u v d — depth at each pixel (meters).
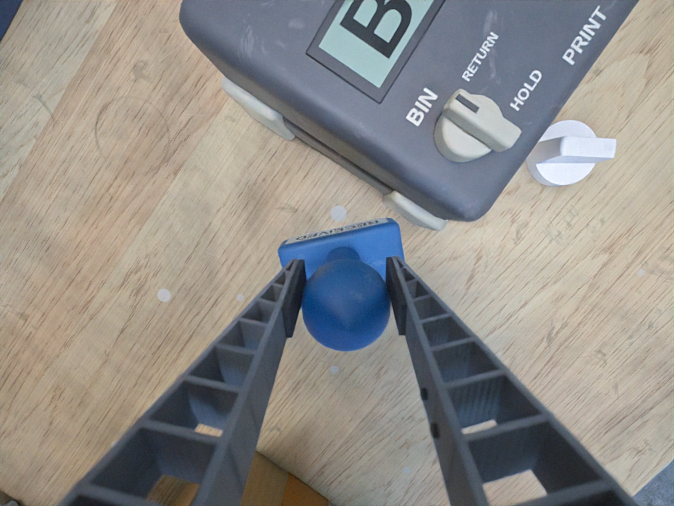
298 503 0.247
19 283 0.248
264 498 0.234
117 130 0.229
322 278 0.089
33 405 0.264
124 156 0.232
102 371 0.258
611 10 0.112
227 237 0.239
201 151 0.230
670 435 0.256
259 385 0.060
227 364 0.066
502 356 0.249
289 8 0.115
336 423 0.261
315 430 0.262
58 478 0.275
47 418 0.266
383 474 0.267
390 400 0.257
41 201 0.238
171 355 0.255
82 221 0.240
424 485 0.268
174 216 0.238
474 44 0.115
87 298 0.249
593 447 0.259
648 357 0.246
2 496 0.279
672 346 0.245
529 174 0.228
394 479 0.268
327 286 0.087
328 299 0.085
